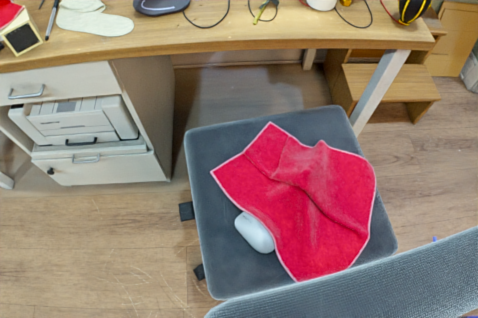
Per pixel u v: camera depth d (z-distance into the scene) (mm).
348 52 1209
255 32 582
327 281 177
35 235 1115
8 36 511
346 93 1258
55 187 1213
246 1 627
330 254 653
